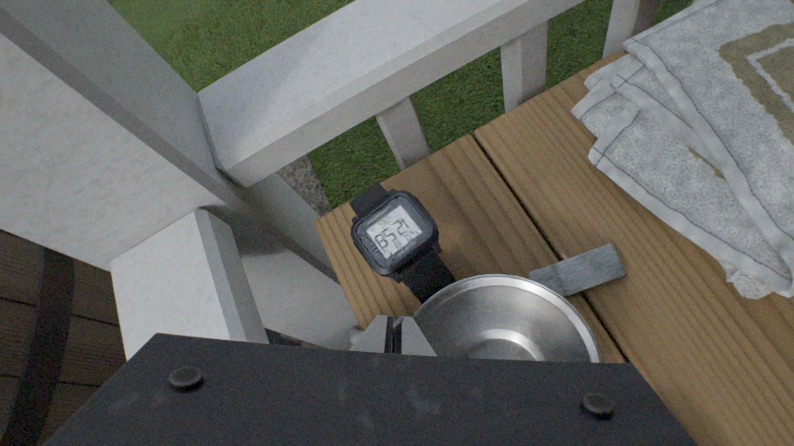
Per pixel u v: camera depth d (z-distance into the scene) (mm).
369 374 89
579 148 295
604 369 93
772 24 262
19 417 367
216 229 294
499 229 287
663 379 230
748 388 217
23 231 244
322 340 636
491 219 291
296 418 75
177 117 285
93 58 213
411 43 299
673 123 262
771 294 231
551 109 311
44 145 208
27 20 171
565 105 310
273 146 306
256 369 88
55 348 406
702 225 238
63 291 429
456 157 315
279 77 317
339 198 1327
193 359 89
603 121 285
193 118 313
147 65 279
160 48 1834
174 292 269
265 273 410
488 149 311
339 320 598
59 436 65
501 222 289
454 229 295
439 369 92
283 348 96
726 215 235
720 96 253
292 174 1399
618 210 273
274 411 76
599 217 274
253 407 77
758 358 221
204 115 322
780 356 218
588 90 310
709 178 247
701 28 273
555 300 220
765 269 214
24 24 168
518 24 313
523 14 307
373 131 1390
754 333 226
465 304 246
